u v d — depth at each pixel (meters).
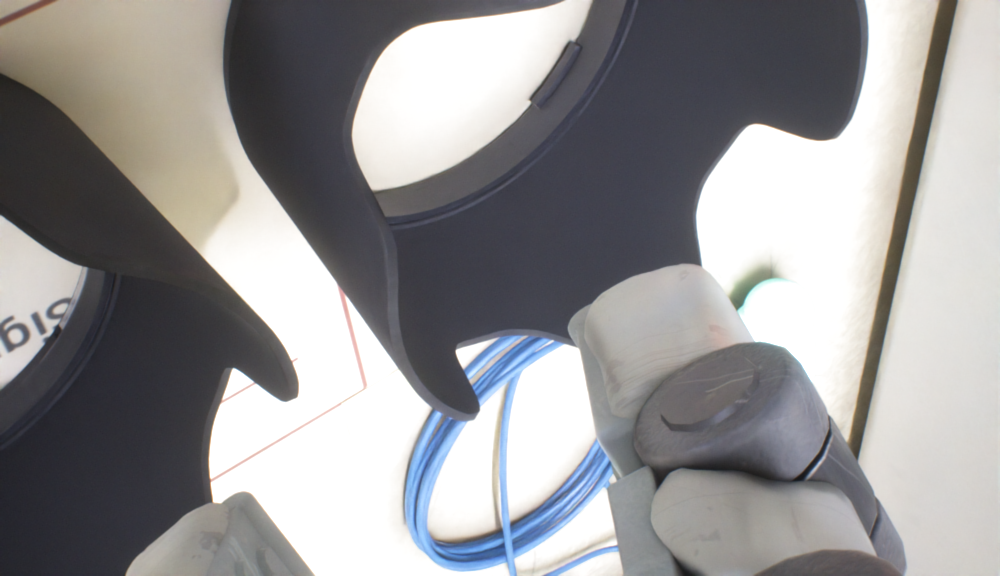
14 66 0.241
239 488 0.346
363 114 0.295
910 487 0.518
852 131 0.414
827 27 0.265
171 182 0.276
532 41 0.312
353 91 0.226
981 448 0.471
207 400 0.252
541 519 0.431
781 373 0.097
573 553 0.471
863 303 0.486
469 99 0.311
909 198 0.460
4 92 0.225
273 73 0.244
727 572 0.084
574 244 0.306
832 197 0.430
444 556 0.406
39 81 0.245
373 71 0.290
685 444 0.096
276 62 0.243
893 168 0.441
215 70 0.266
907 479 0.517
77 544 0.262
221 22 0.260
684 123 0.302
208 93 0.268
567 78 0.318
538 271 0.303
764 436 0.094
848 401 0.527
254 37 0.249
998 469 0.468
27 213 0.191
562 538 0.460
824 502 0.094
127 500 0.262
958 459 0.485
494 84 0.313
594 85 0.316
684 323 0.113
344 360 0.339
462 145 0.319
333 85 0.230
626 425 0.106
